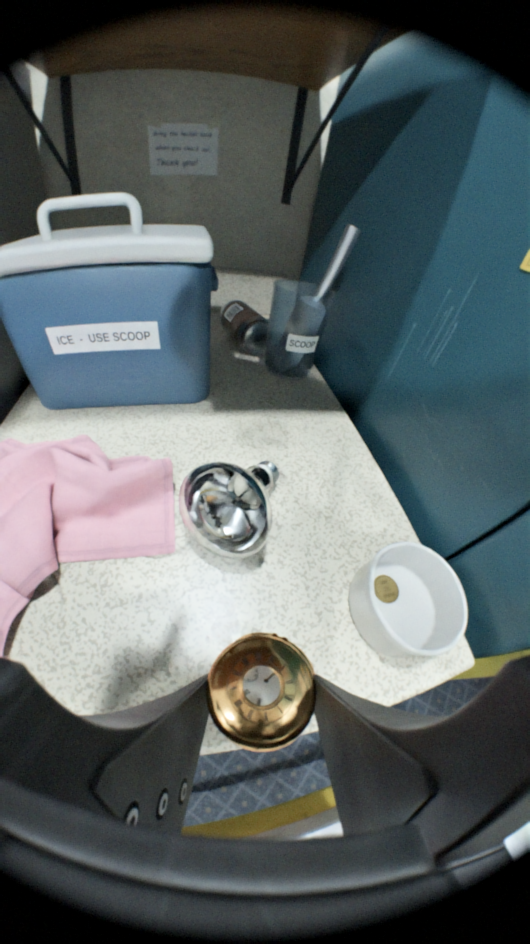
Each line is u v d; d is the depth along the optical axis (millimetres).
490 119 99
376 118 209
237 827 100
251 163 372
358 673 161
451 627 160
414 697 783
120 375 284
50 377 266
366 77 190
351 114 247
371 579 169
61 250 174
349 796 51
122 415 309
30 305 203
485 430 184
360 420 365
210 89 263
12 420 286
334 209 353
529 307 133
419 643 171
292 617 184
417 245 220
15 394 327
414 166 189
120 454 269
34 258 172
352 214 312
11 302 196
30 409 302
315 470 284
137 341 257
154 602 181
